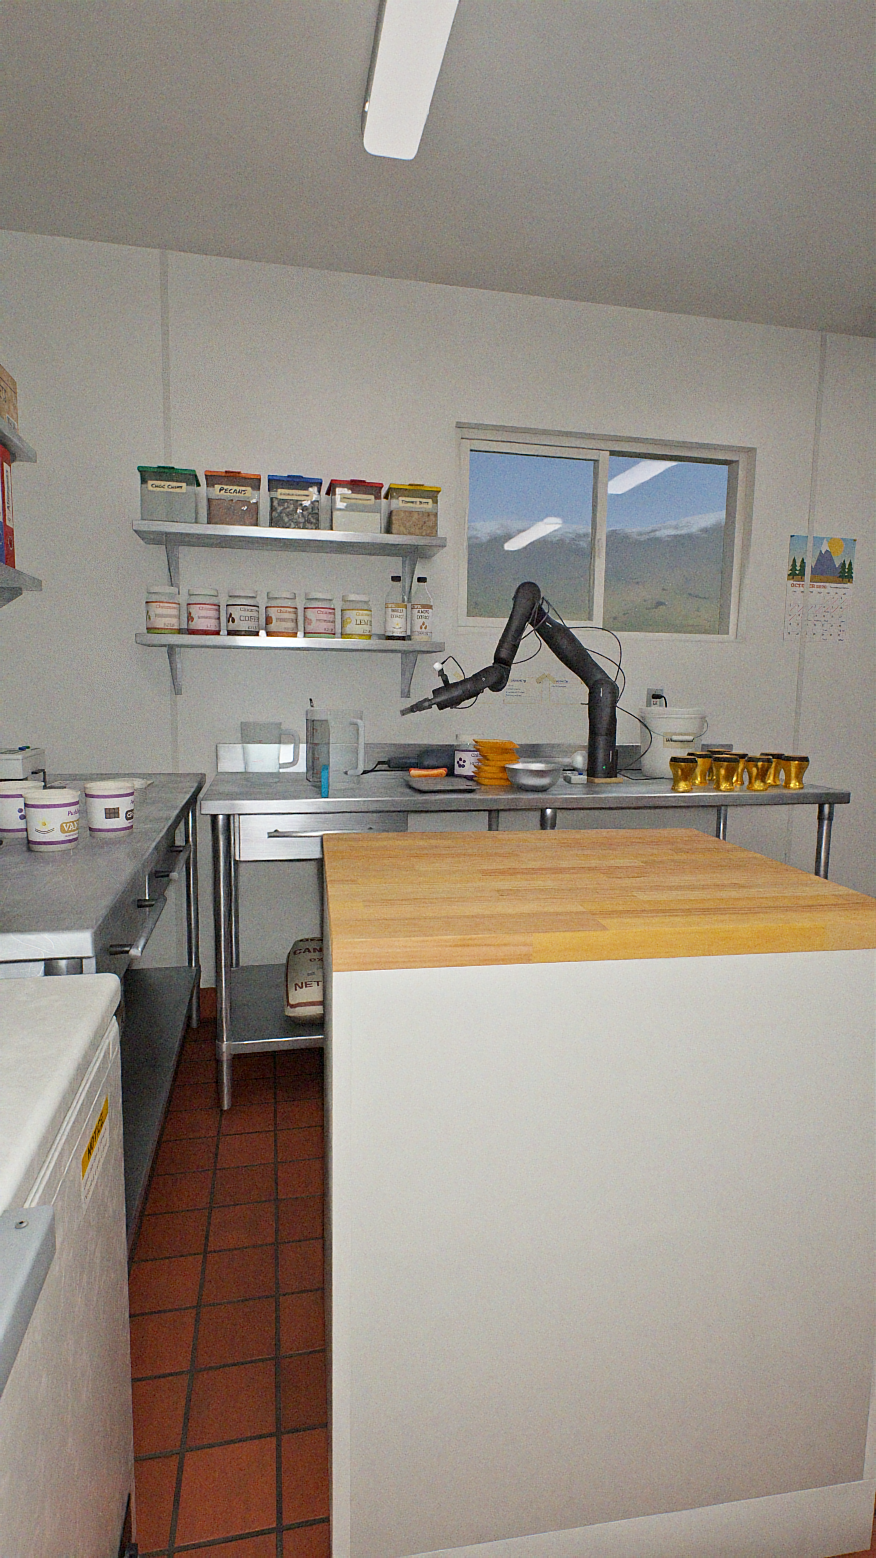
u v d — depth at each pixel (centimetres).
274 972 279.6
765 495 310.8
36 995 90.1
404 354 276.2
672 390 297.9
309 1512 117.2
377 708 289.0
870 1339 108.9
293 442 272.1
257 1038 227.7
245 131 200.8
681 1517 107.3
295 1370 141.3
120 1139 98.7
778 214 232.2
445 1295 97.5
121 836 160.9
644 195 224.3
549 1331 100.5
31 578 220.5
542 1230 98.6
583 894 111.4
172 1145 208.9
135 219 240.1
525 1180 97.4
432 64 165.5
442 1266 97.0
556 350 287.0
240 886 286.4
